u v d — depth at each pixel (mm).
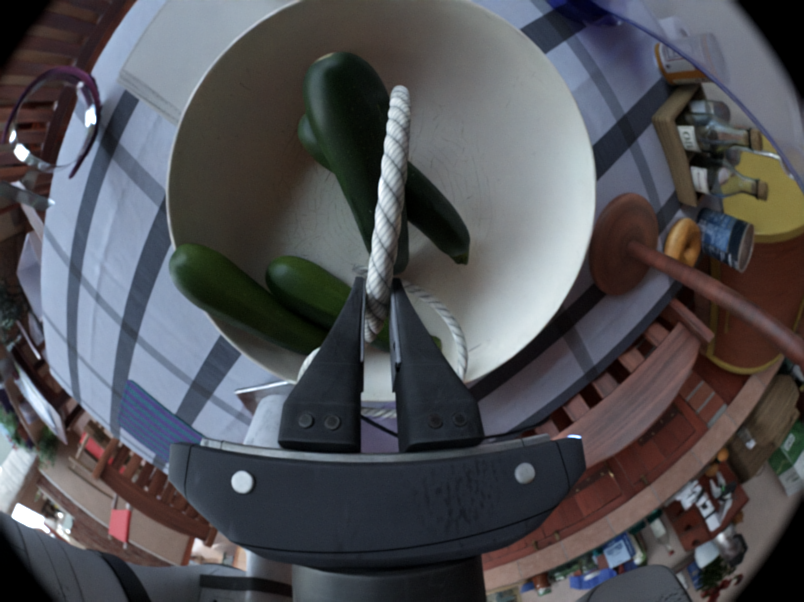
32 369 855
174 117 195
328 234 258
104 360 331
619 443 346
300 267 233
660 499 472
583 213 216
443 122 217
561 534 693
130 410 389
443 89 201
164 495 605
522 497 51
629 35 157
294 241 258
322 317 243
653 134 223
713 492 395
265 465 52
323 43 166
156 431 417
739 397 399
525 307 280
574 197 221
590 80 201
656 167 245
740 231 183
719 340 489
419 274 283
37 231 306
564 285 244
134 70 150
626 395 379
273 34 141
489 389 390
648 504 497
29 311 740
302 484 51
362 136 132
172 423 401
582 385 413
